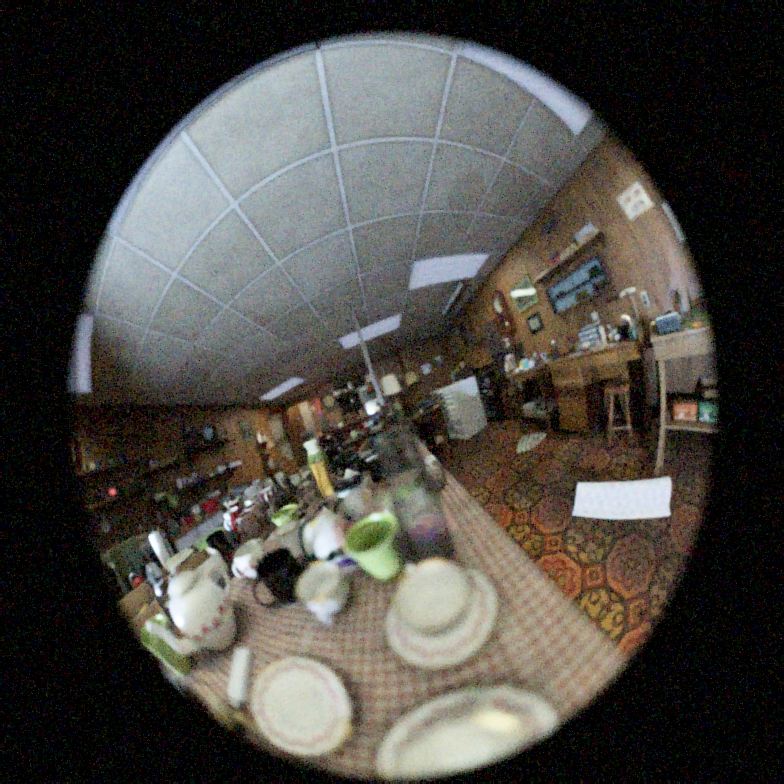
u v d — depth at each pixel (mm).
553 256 880
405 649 87
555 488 847
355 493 412
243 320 1172
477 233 1246
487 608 102
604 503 388
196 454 1447
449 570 155
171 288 305
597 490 463
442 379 5108
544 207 668
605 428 812
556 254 828
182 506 876
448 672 53
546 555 494
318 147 267
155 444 669
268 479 1117
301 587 173
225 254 515
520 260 1444
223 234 391
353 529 263
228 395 2229
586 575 218
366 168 491
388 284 1872
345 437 4500
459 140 303
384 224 995
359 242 1103
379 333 3272
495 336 2391
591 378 907
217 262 511
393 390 2451
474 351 3601
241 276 764
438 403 4743
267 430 3746
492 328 2388
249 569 211
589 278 620
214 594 79
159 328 375
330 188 551
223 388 1928
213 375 1483
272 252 778
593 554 263
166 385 798
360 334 2252
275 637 93
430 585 161
